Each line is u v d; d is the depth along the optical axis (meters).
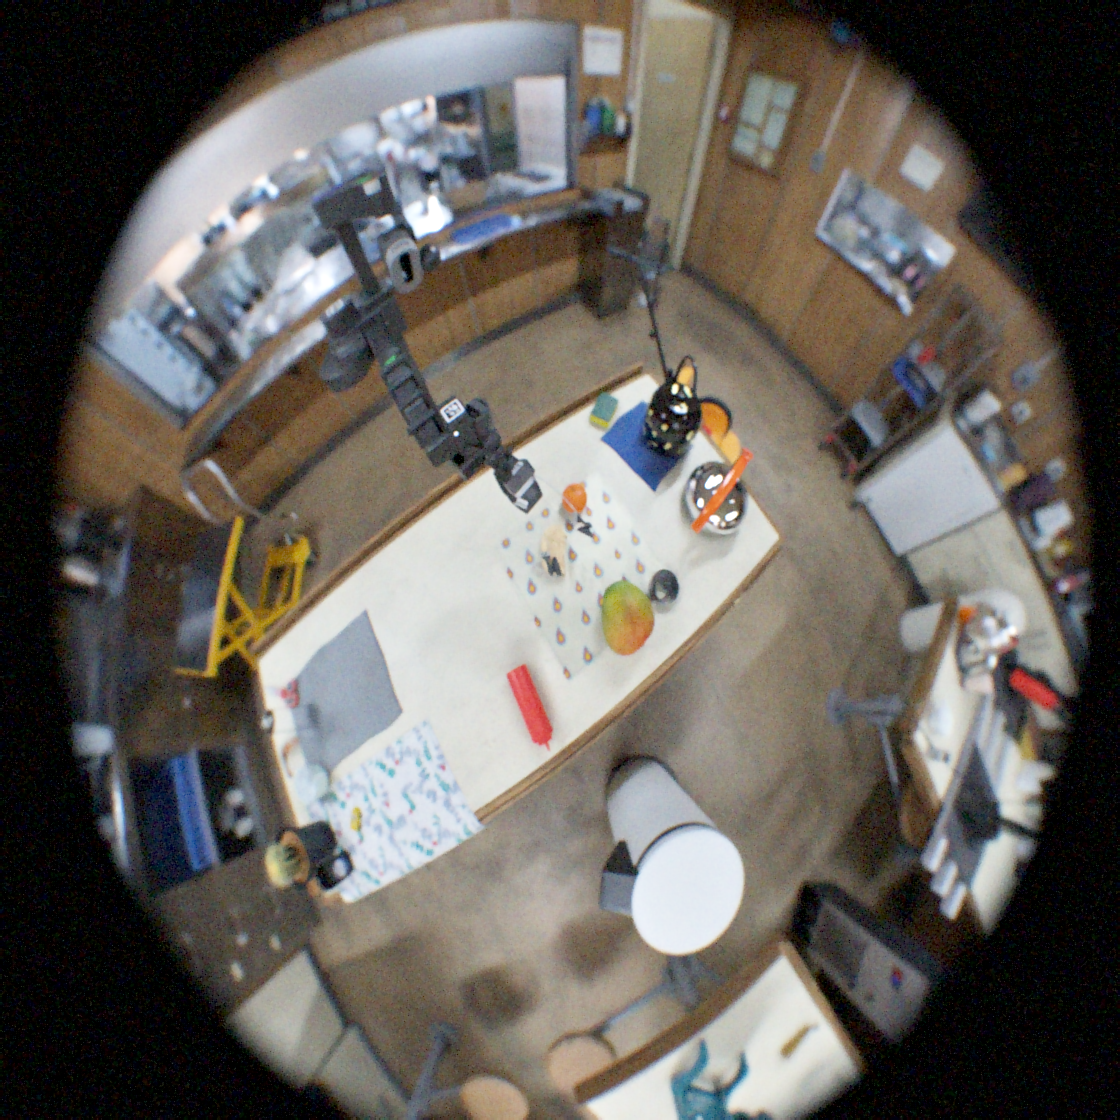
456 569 0.757
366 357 0.474
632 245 1.702
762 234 1.643
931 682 0.607
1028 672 0.439
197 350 0.833
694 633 0.699
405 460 1.775
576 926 0.989
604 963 0.917
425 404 0.410
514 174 1.604
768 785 1.165
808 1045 0.288
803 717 1.258
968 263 0.599
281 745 0.580
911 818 0.677
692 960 0.686
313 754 0.591
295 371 1.237
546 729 0.593
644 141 1.773
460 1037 0.737
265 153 0.499
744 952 0.879
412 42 0.494
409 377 0.416
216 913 0.459
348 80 0.489
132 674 0.556
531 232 1.582
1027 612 0.659
